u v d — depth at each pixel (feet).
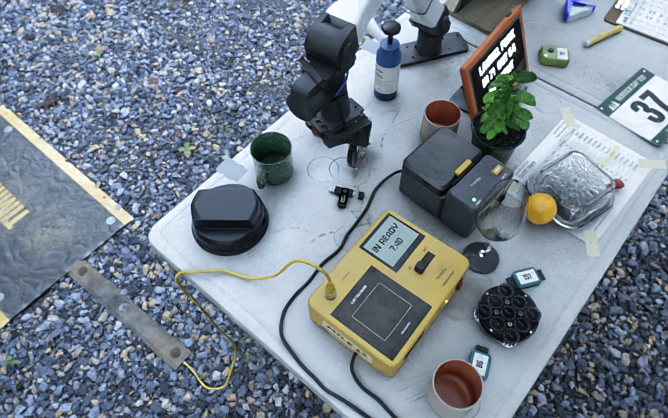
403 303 3.035
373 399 2.999
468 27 4.651
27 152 7.098
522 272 3.352
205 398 5.375
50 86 7.808
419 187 3.510
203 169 6.939
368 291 3.079
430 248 3.224
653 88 4.216
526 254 3.464
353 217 3.640
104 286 6.034
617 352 5.551
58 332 5.768
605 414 5.236
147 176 6.870
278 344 3.178
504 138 3.574
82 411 5.349
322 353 3.144
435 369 3.081
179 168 6.915
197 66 7.954
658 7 4.712
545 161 3.857
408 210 3.661
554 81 4.285
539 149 3.916
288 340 3.189
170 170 6.930
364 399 3.000
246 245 3.488
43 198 6.697
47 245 6.335
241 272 3.435
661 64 4.364
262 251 3.513
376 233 3.282
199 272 3.400
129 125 7.368
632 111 4.092
